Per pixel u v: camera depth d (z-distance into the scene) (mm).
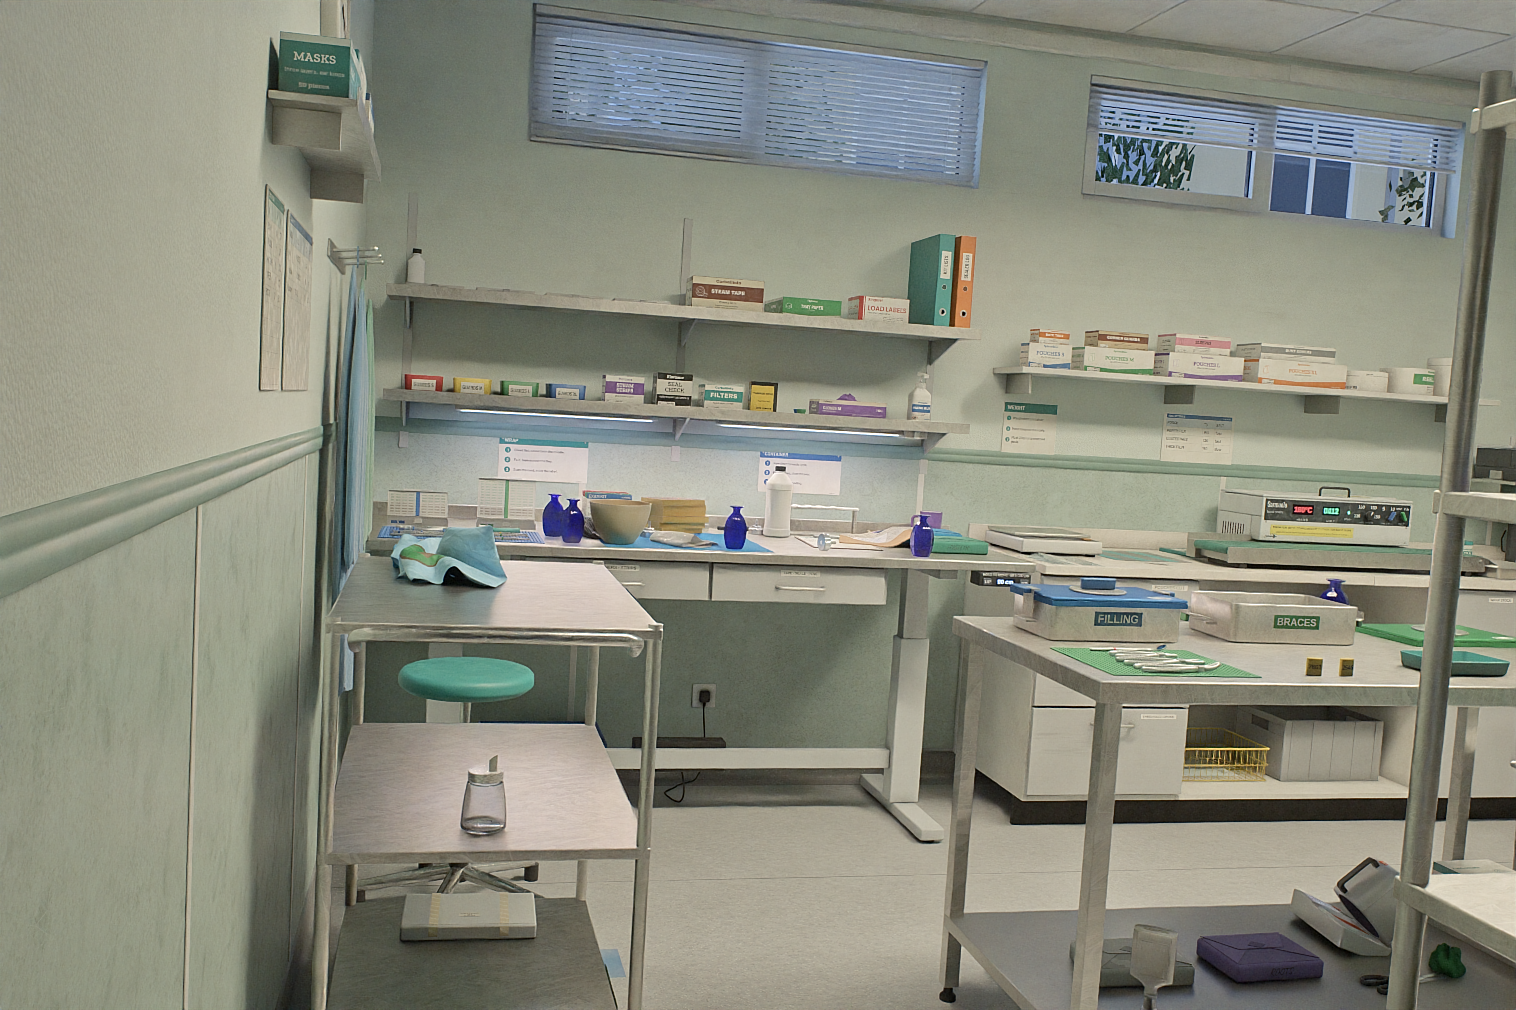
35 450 895
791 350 4656
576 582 2742
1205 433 5039
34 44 857
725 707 4720
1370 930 3008
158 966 1394
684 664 4672
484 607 2351
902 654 4349
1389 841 4467
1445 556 1195
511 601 2438
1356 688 2437
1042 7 4567
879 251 4695
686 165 4516
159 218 1246
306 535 2777
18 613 874
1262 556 4500
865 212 4671
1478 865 3131
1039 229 4822
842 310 4684
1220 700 2376
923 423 4511
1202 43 4872
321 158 2404
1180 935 2979
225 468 1645
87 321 1011
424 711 4485
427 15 4287
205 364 1518
